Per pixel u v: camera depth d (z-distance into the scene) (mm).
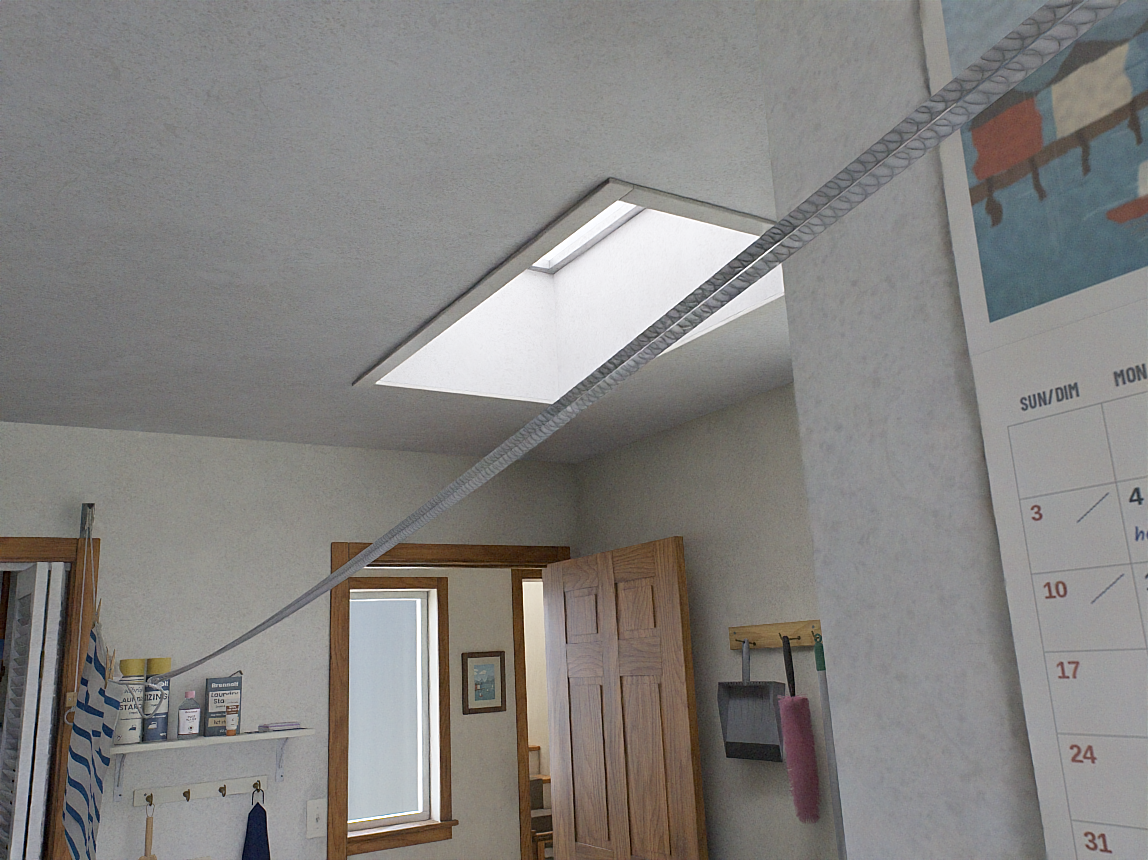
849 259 453
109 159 1468
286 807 3021
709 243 2383
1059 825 342
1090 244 352
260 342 2292
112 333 2185
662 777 2999
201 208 1632
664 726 3016
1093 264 350
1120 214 344
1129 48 346
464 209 1682
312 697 3137
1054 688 348
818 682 2620
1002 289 380
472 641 4882
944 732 390
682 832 2896
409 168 1535
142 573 2951
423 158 1508
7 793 2583
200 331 2200
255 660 3068
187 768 2898
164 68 1259
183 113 1359
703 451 3205
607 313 2756
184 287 1952
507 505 3684
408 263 1892
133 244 1752
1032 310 369
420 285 2003
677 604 3002
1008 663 368
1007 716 367
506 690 4922
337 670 3184
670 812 2958
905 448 417
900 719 408
